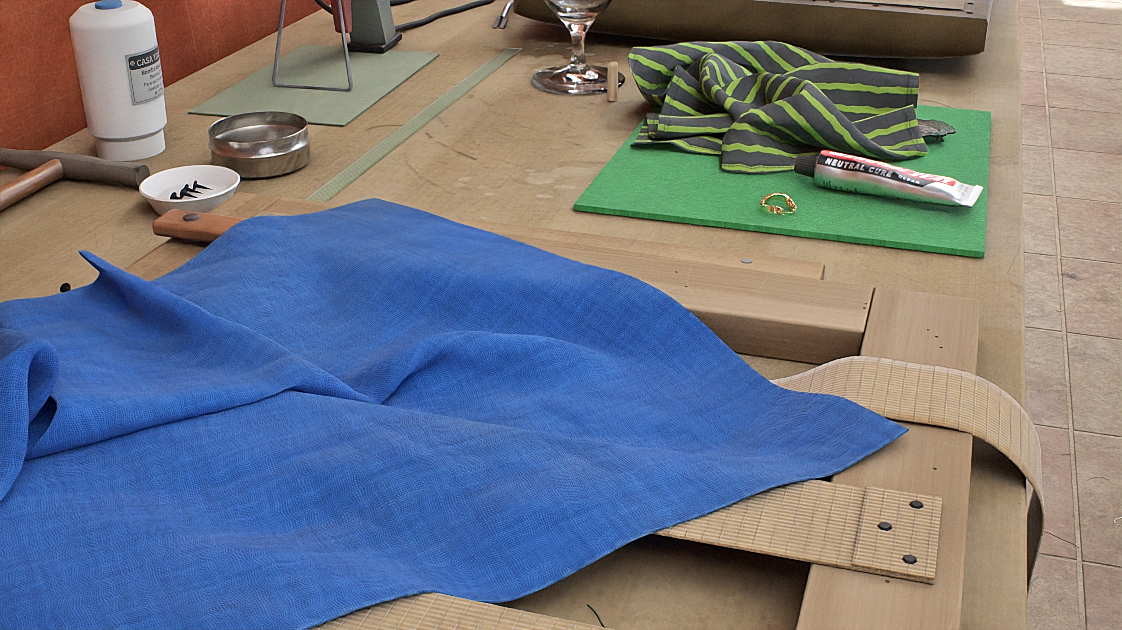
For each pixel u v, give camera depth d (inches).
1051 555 59.51
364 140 35.93
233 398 20.96
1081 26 147.49
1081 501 63.29
